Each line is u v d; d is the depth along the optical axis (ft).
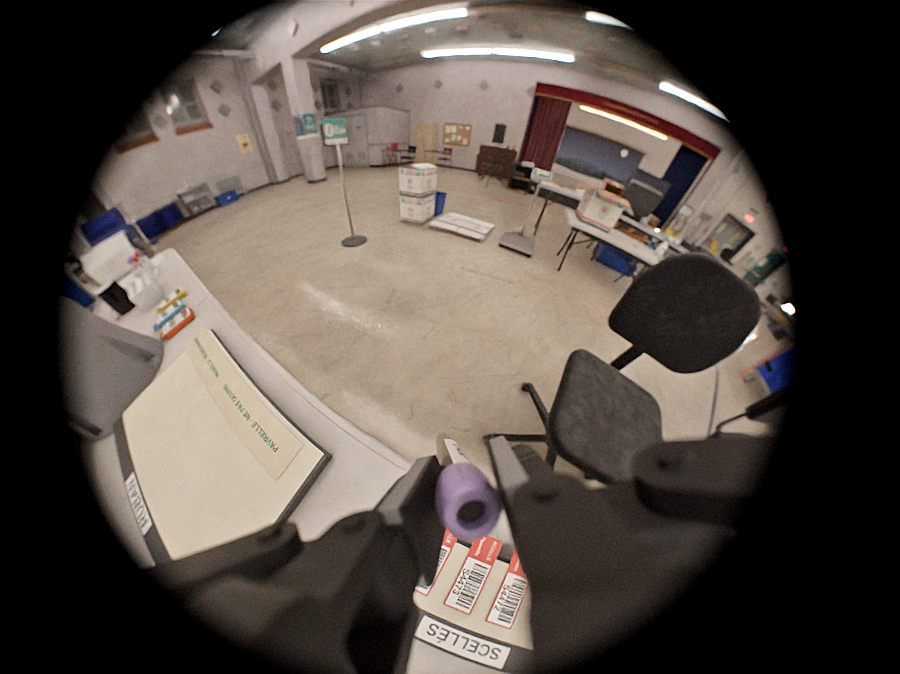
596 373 1.845
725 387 3.355
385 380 3.393
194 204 11.247
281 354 3.542
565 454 1.381
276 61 6.806
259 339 3.723
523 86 12.388
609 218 4.284
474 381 3.474
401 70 14.940
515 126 15.958
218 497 0.415
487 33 7.391
